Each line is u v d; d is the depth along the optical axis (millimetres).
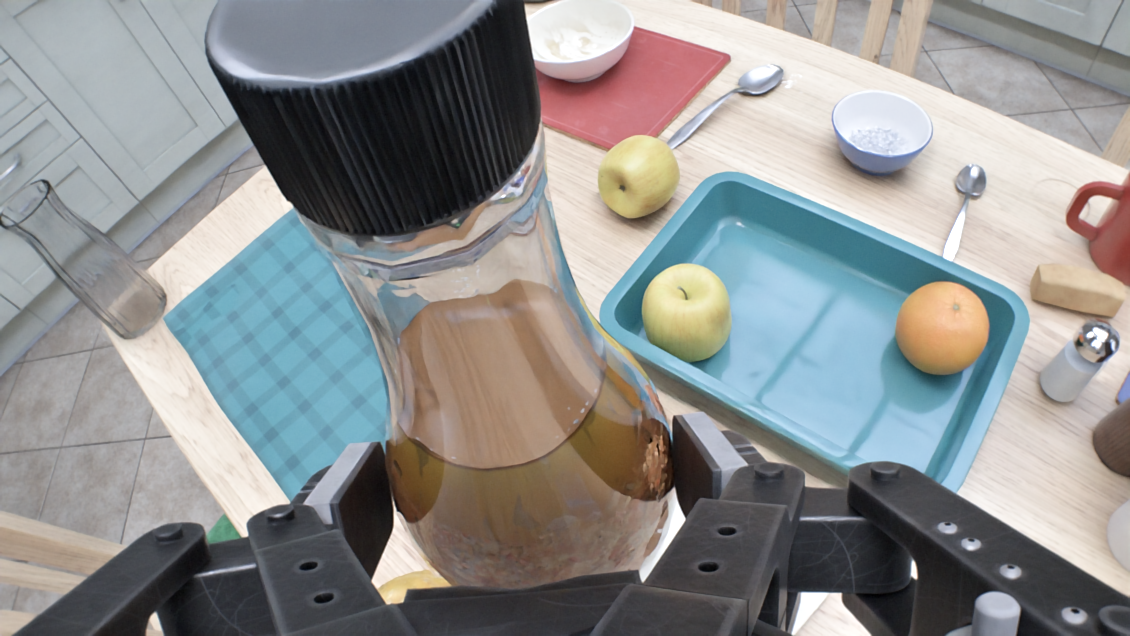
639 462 132
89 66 1596
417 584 456
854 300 578
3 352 1817
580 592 81
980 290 513
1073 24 1543
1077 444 472
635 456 130
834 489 111
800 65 769
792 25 2004
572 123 769
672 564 75
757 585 69
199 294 709
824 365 550
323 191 56
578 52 834
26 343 1865
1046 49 1701
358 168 53
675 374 524
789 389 545
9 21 1391
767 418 488
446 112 52
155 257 1974
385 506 147
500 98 56
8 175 1565
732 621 59
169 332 723
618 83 795
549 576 134
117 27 1601
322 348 658
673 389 571
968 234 598
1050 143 639
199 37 1796
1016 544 76
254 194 826
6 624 512
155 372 694
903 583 101
